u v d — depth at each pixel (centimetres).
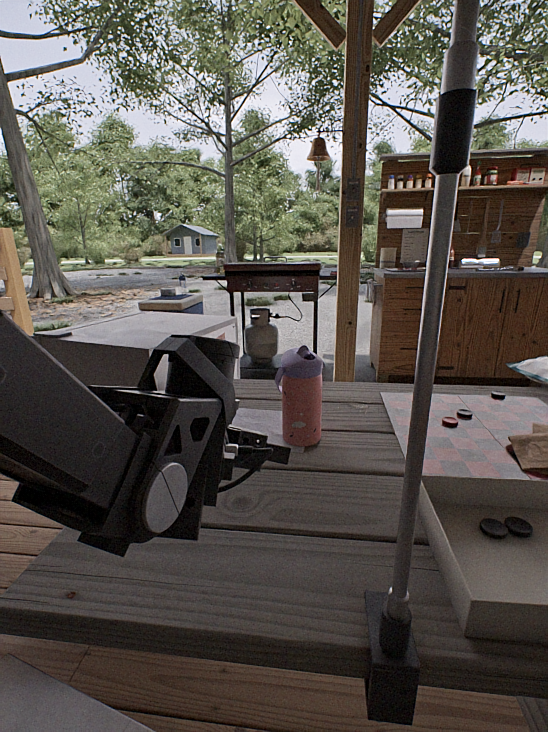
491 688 33.5
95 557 44.8
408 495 28.3
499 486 51.2
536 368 97.8
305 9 206.2
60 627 38.1
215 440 29.7
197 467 29.2
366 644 34.6
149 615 37.7
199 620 37.1
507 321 278.0
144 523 21.4
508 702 94.4
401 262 330.1
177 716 93.1
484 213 307.0
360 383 99.9
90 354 104.6
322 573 42.2
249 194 2465.4
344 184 226.2
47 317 642.5
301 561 43.9
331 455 65.9
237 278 294.4
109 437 18.6
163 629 36.5
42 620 38.1
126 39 894.1
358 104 211.1
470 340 285.6
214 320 131.6
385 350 295.9
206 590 40.3
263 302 733.8
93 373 106.4
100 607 38.6
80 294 898.3
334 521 50.2
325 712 93.1
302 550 45.4
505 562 42.9
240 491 56.6
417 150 2359.1
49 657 106.6
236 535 48.0
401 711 33.6
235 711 93.5
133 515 21.0
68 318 630.6
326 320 579.6
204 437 26.9
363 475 60.1
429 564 43.2
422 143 2449.6
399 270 280.9
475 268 303.3
